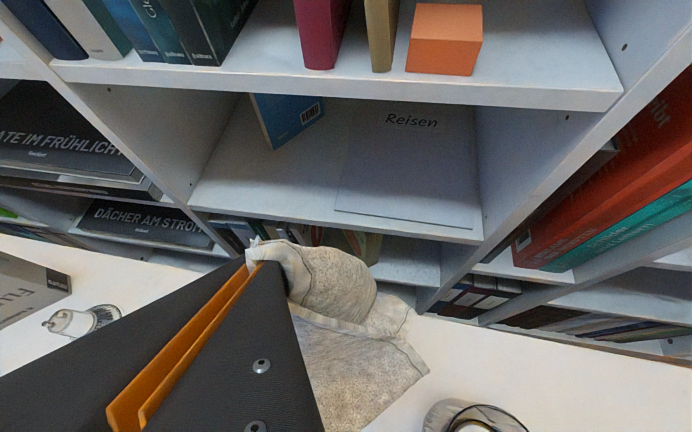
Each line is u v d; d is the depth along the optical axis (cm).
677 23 17.0
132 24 23.1
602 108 21.4
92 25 23.9
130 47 27.1
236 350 6.0
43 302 35.6
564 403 27.9
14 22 24.4
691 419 26.6
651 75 18.7
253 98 44.0
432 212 44.3
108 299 36.4
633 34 20.1
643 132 28.9
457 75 22.0
